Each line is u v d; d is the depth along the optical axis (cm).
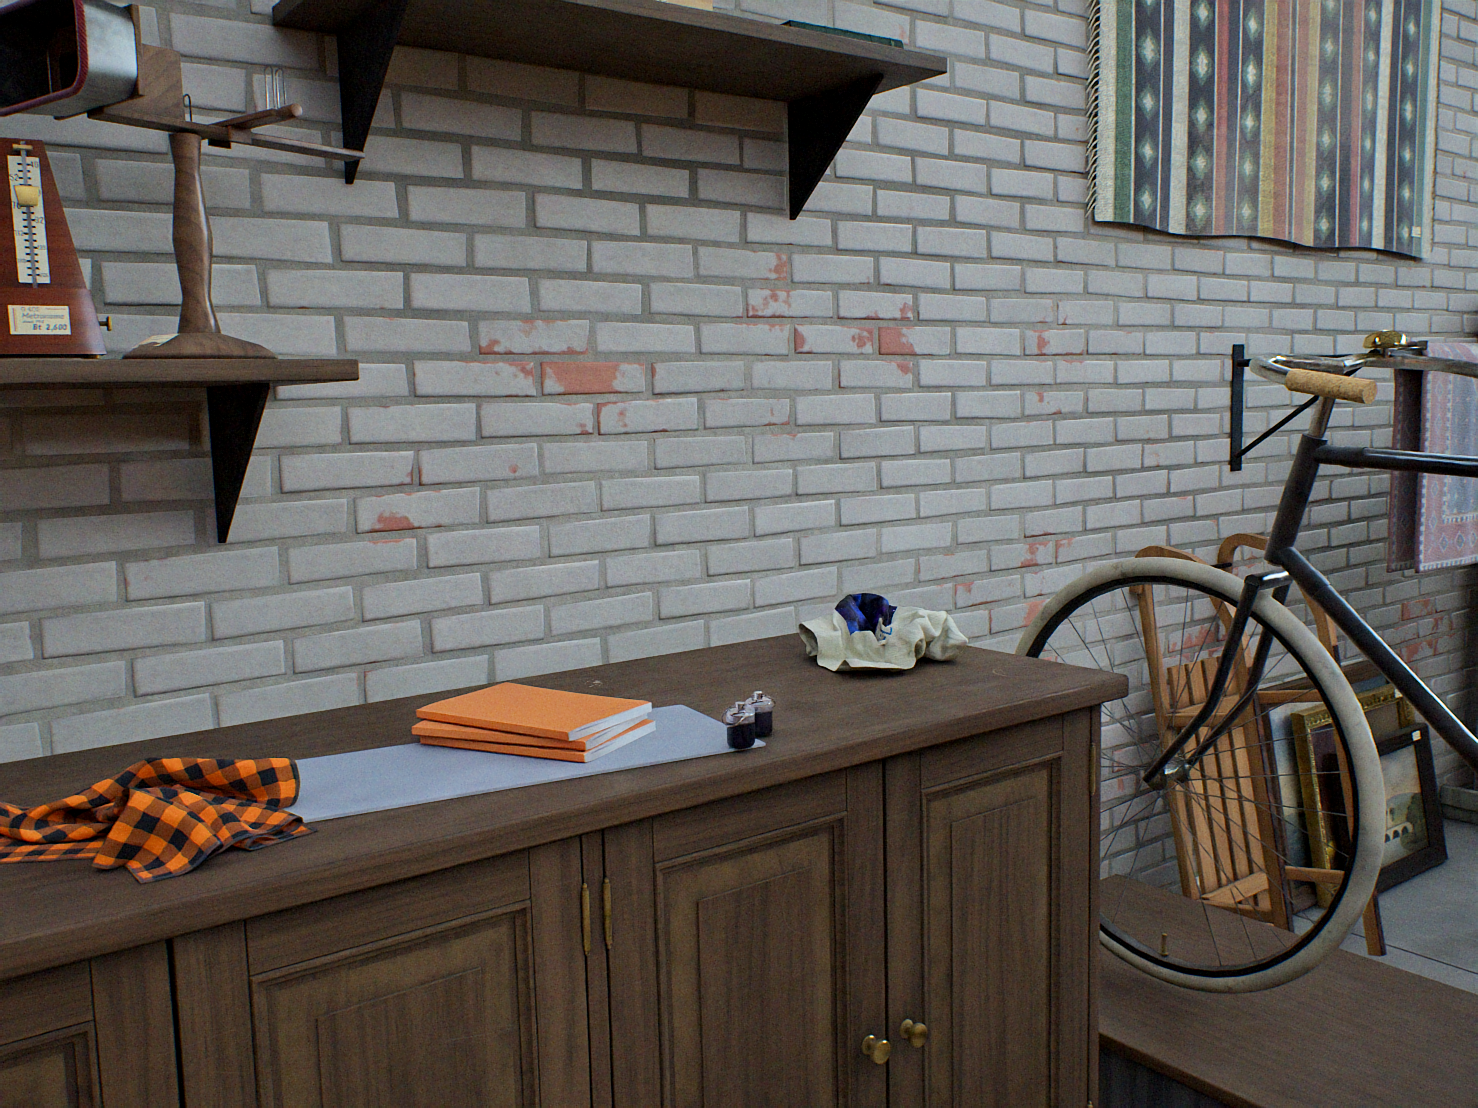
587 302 179.0
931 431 221.0
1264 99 268.9
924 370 218.7
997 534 233.3
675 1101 132.1
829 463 208.1
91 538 143.8
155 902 97.4
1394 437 261.9
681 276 188.0
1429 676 338.1
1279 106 271.6
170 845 105.3
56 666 142.8
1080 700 161.2
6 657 139.6
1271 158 271.7
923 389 219.4
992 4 221.7
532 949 119.6
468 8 145.9
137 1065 99.4
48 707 142.6
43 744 142.7
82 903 97.6
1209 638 276.3
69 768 135.2
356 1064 110.2
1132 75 241.5
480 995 116.9
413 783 125.4
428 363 165.6
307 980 107.8
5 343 120.4
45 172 124.6
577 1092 123.9
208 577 151.5
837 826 142.1
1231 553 273.0
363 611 163.3
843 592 212.1
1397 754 309.3
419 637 168.0
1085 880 168.9
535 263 173.6
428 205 164.0
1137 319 252.3
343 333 159.0
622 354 183.2
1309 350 290.6
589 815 119.2
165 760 116.6
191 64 146.0
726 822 132.1
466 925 115.8
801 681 168.0
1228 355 272.3
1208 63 255.6
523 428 174.4
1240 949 222.5
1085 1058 172.0
